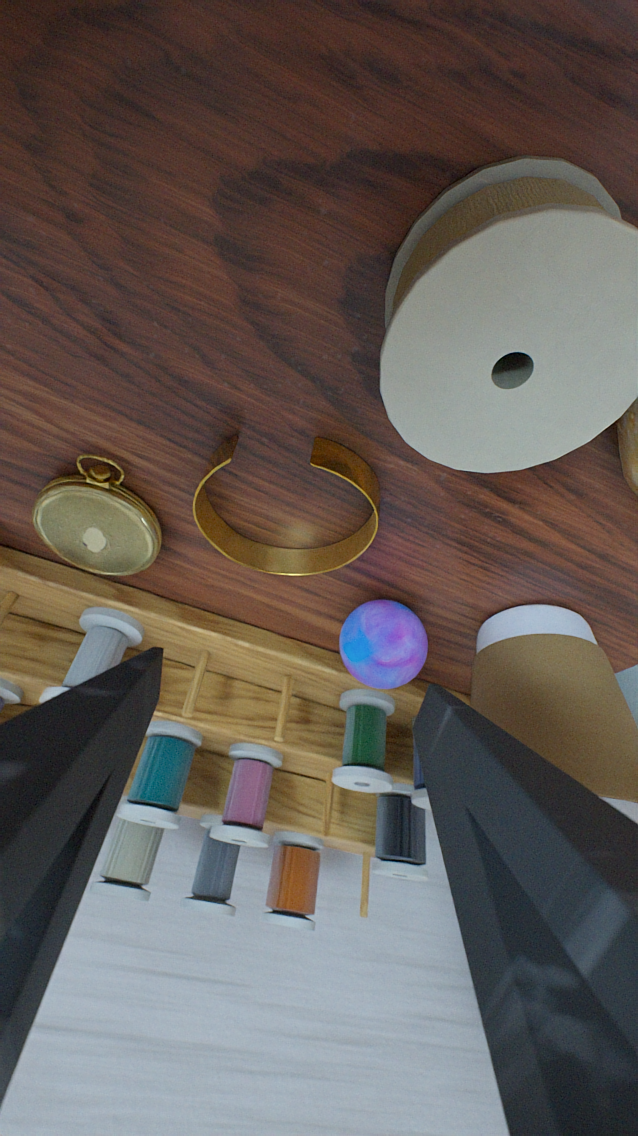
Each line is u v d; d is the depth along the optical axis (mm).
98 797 56
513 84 77
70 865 51
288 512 166
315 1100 268
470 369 85
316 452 134
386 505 156
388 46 76
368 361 118
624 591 174
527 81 77
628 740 147
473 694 183
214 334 118
